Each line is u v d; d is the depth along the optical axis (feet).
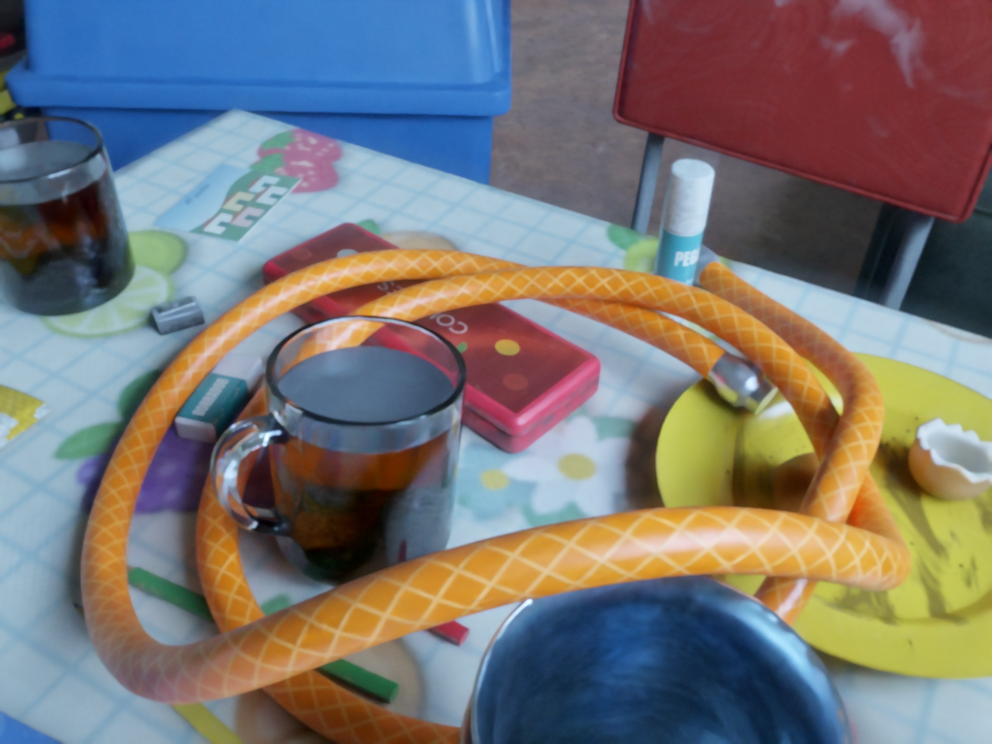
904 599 1.316
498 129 7.998
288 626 0.802
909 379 1.617
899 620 1.264
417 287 1.640
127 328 1.774
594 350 1.749
